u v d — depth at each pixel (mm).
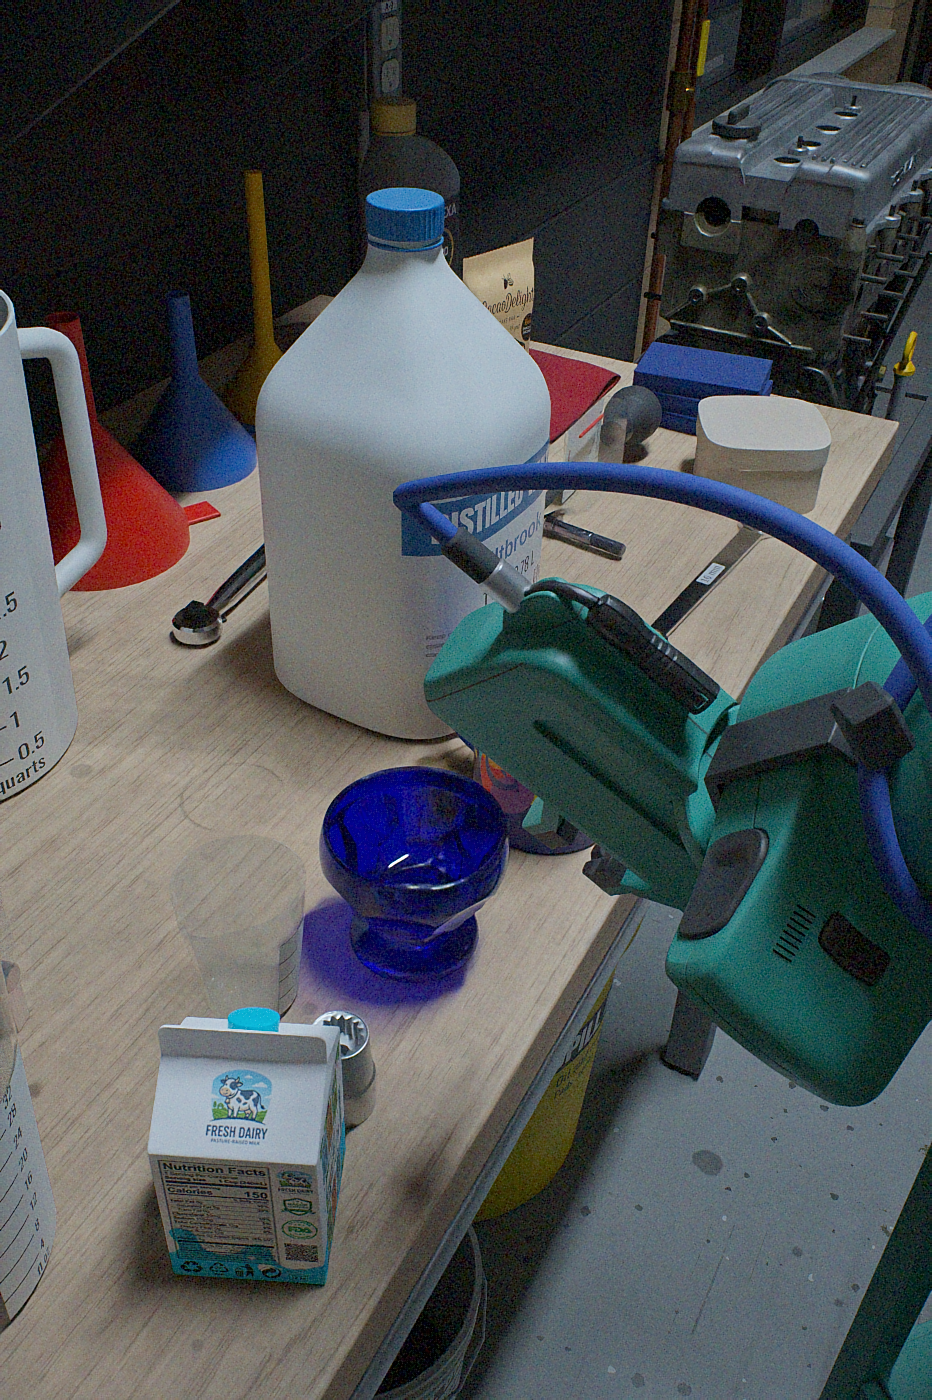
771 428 986
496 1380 1335
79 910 640
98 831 686
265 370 1080
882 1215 1498
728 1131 1583
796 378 1494
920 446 1653
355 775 729
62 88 819
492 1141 574
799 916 309
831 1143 1573
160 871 663
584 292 2089
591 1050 1391
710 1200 1507
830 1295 1418
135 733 754
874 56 3469
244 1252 476
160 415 988
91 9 777
